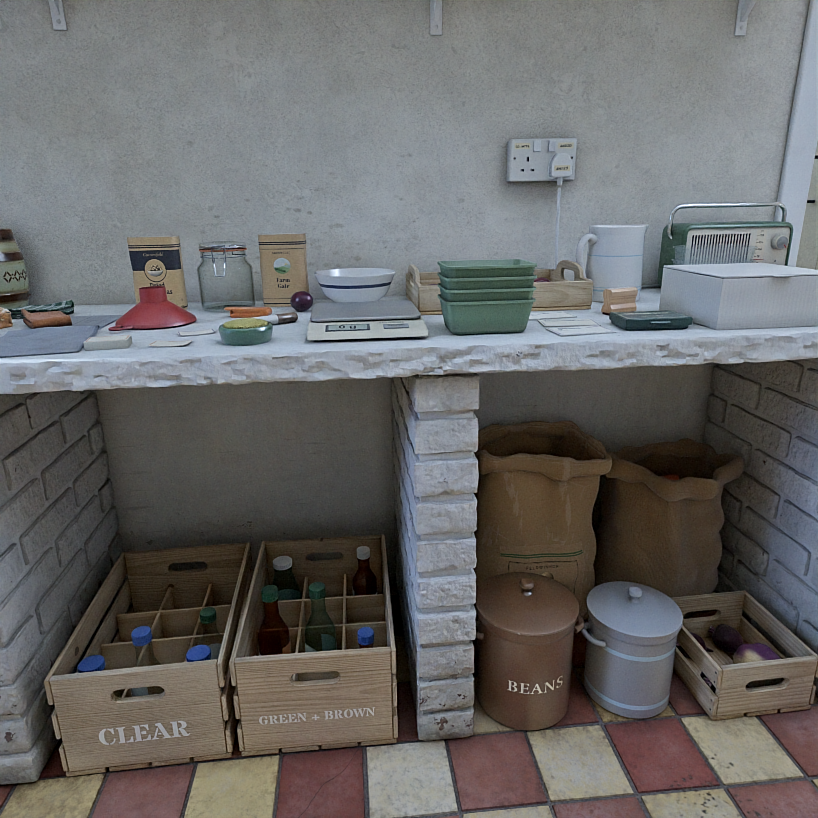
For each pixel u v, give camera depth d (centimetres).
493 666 120.5
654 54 135.6
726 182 145.3
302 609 140.3
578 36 133.0
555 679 119.0
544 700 119.5
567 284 120.1
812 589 128.5
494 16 130.3
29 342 98.3
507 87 134.5
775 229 135.5
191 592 150.9
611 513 149.1
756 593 145.5
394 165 136.9
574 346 94.7
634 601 124.6
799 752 116.4
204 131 131.2
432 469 101.8
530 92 135.3
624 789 109.5
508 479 133.6
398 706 128.0
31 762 110.7
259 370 91.0
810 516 127.8
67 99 127.0
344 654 112.2
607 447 162.5
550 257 146.4
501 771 113.1
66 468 127.9
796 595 132.2
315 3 126.3
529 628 114.9
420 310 118.8
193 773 114.3
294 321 114.0
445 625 111.0
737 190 146.1
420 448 100.6
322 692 114.2
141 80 127.3
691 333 98.7
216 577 150.5
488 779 111.6
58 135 128.8
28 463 113.3
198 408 148.5
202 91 129.0
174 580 149.4
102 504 146.1
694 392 160.3
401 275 144.1
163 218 135.4
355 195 137.9
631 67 135.9
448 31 130.2
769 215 148.7
